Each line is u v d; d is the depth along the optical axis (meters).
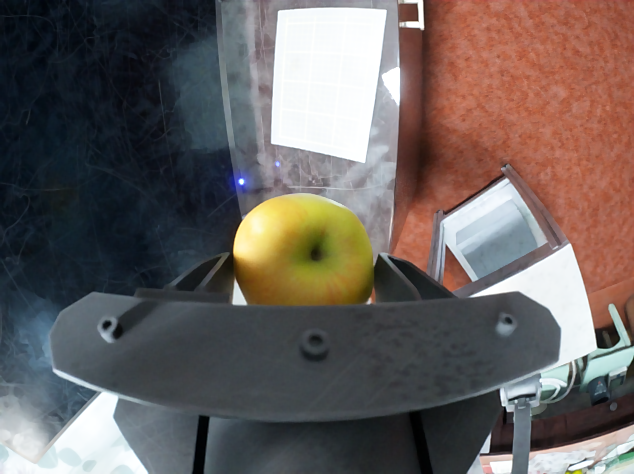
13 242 0.133
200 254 0.391
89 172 0.206
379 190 0.416
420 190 1.076
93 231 0.223
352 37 0.306
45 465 0.152
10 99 0.096
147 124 0.258
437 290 0.095
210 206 0.393
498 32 0.607
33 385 0.140
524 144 0.774
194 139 0.333
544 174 0.781
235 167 0.427
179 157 0.318
